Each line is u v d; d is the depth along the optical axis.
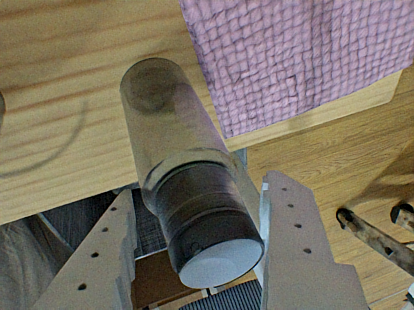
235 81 0.156
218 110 0.169
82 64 0.135
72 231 0.544
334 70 0.171
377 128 1.177
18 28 0.118
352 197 1.486
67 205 0.554
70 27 0.124
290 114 0.183
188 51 0.146
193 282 0.088
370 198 1.555
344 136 1.145
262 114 0.176
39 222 0.620
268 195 0.102
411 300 3.331
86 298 0.068
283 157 1.113
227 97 0.161
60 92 0.140
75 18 0.122
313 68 0.167
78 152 0.164
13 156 0.154
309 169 1.215
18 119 0.142
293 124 0.203
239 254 0.084
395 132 1.233
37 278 0.540
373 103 0.214
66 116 0.149
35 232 0.576
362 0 0.151
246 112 0.172
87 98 0.146
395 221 1.696
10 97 0.135
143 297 0.885
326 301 0.055
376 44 0.169
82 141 0.161
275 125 0.198
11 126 0.143
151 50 0.140
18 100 0.136
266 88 0.166
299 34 0.153
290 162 1.146
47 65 0.131
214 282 0.092
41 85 0.135
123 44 0.135
